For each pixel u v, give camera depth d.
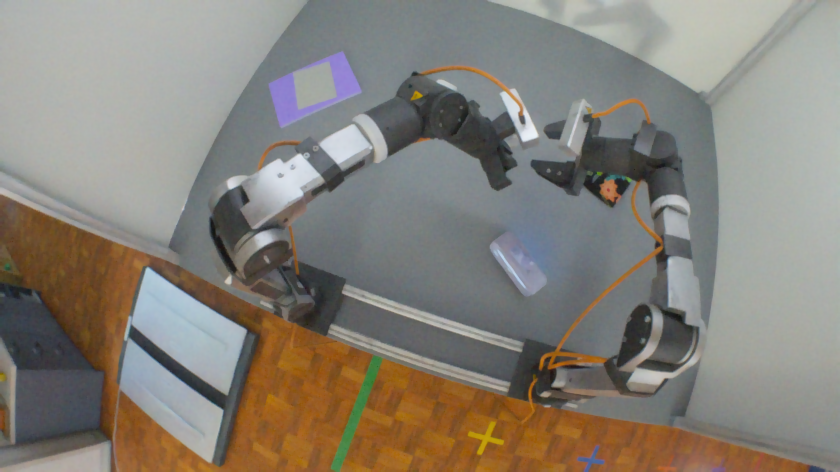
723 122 0.810
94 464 1.197
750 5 0.460
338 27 0.938
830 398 0.236
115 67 0.418
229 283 0.375
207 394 1.497
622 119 0.864
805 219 0.418
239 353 1.525
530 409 1.538
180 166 0.750
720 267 0.745
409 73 0.890
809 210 0.406
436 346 0.739
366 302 0.760
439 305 0.758
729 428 0.482
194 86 0.686
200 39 0.625
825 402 0.244
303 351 1.604
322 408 1.543
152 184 0.664
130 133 0.538
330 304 0.733
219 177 0.829
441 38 0.921
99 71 0.381
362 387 1.568
